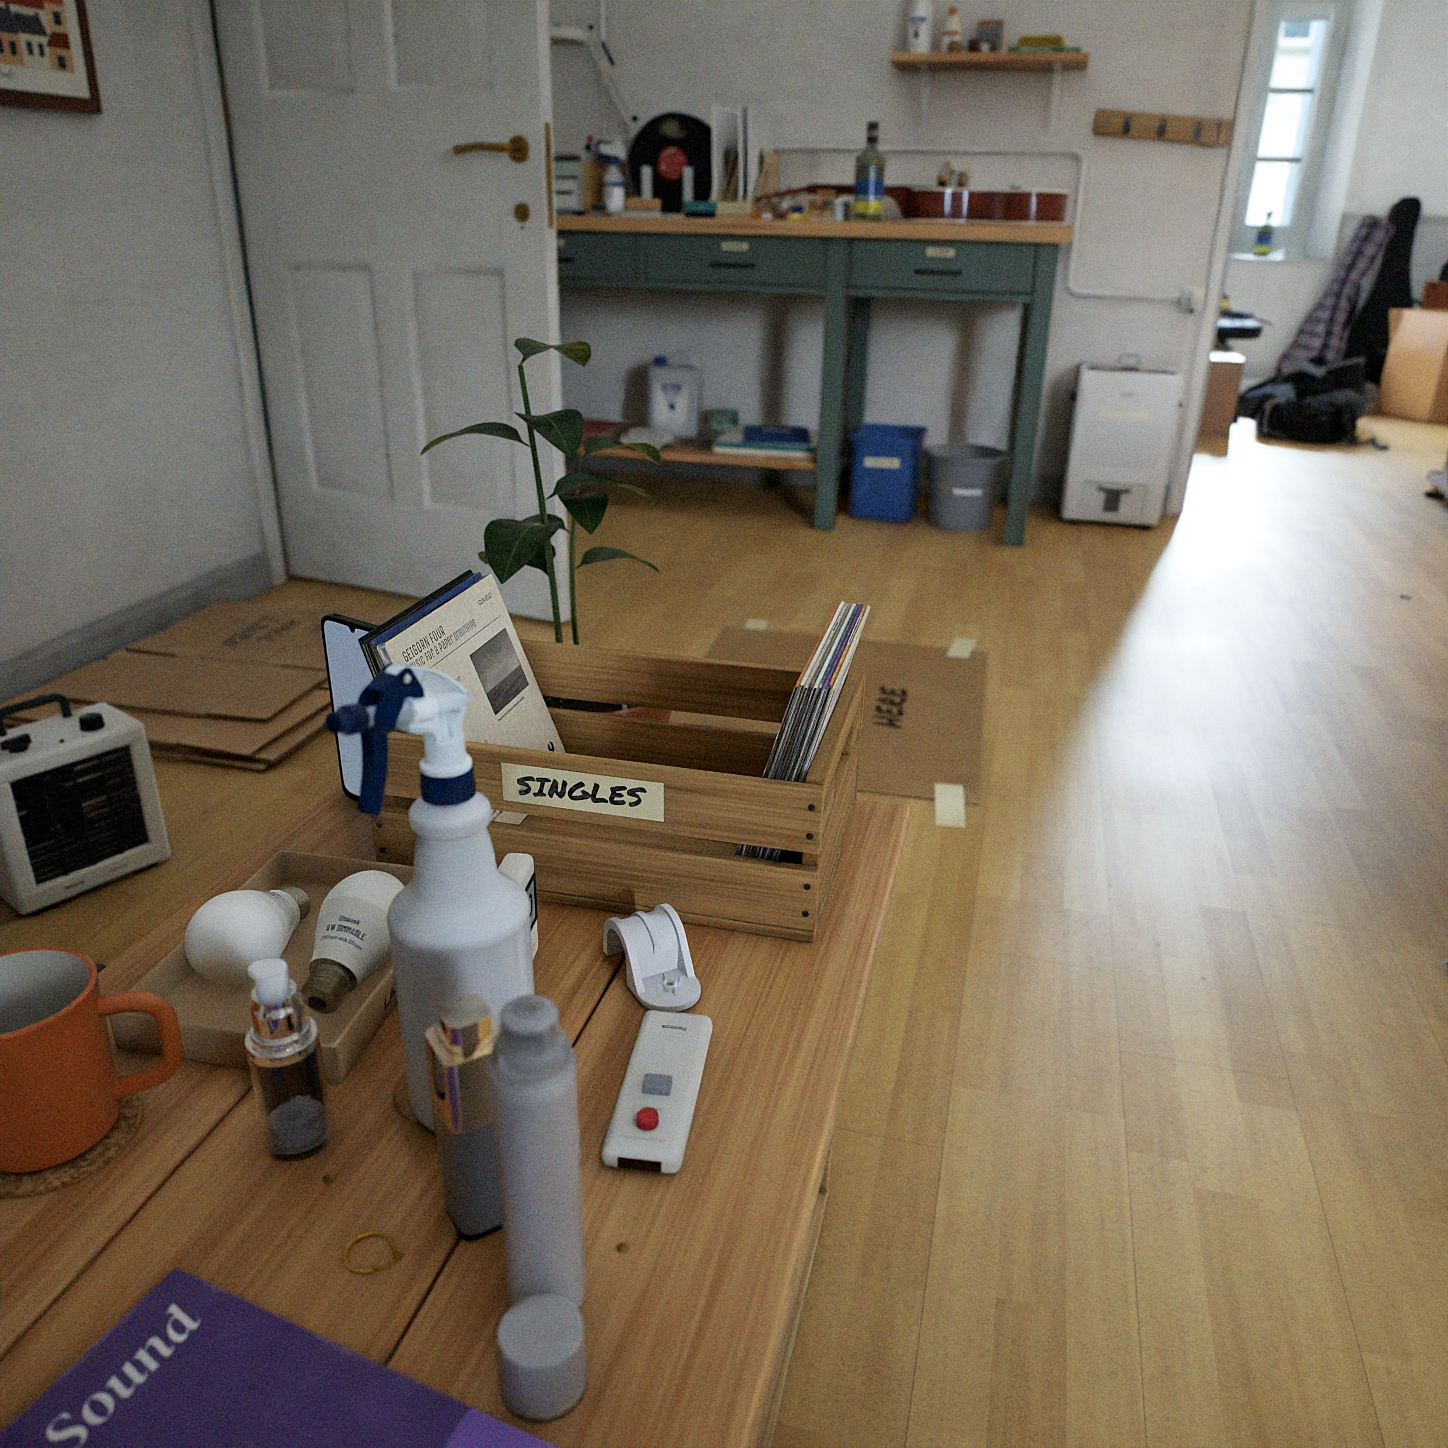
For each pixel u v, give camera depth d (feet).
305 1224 1.916
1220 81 11.321
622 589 10.030
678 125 12.116
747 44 12.265
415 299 8.609
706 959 2.623
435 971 1.933
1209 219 11.815
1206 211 11.793
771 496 13.413
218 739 6.844
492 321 8.387
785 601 9.805
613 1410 1.628
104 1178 1.995
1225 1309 3.491
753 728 7.348
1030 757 7.068
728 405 13.850
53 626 7.714
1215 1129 4.192
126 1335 1.697
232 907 2.409
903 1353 3.341
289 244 8.857
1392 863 5.969
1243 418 19.567
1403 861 5.989
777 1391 3.183
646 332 13.755
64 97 7.168
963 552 11.344
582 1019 2.422
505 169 7.880
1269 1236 3.748
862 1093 4.339
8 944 5.090
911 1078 4.419
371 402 9.107
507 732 3.153
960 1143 4.111
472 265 8.260
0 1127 1.918
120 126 7.718
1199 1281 3.584
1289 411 17.476
